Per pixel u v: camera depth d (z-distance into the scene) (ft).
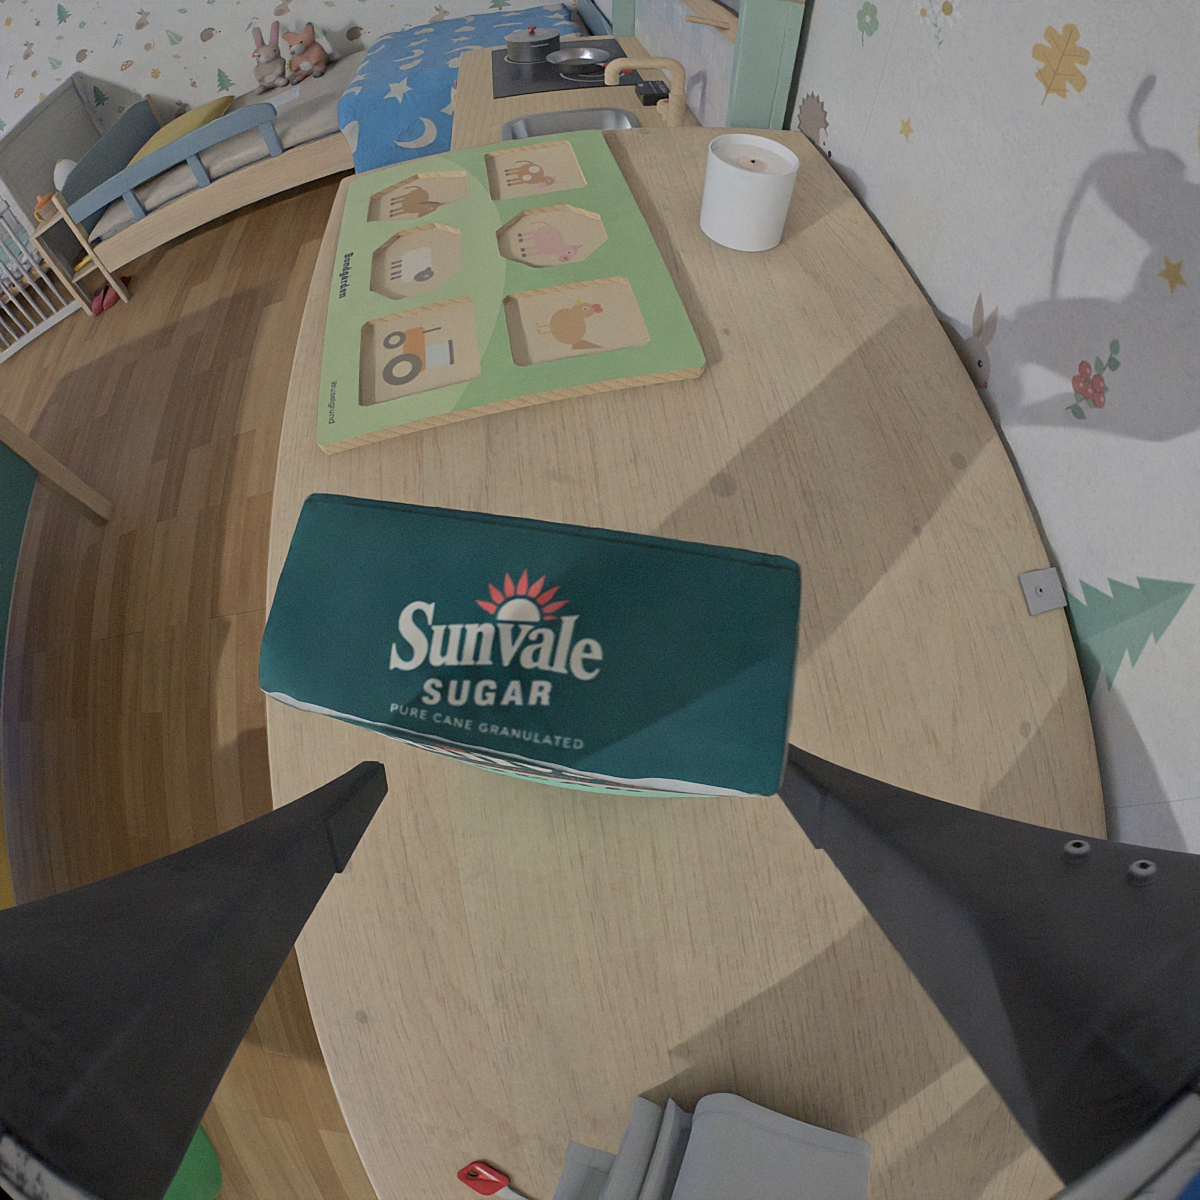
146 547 3.348
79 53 2.210
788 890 0.765
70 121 2.849
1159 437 0.623
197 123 3.503
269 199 4.719
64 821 2.673
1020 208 0.772
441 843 0.794
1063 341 0.800
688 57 1.968
